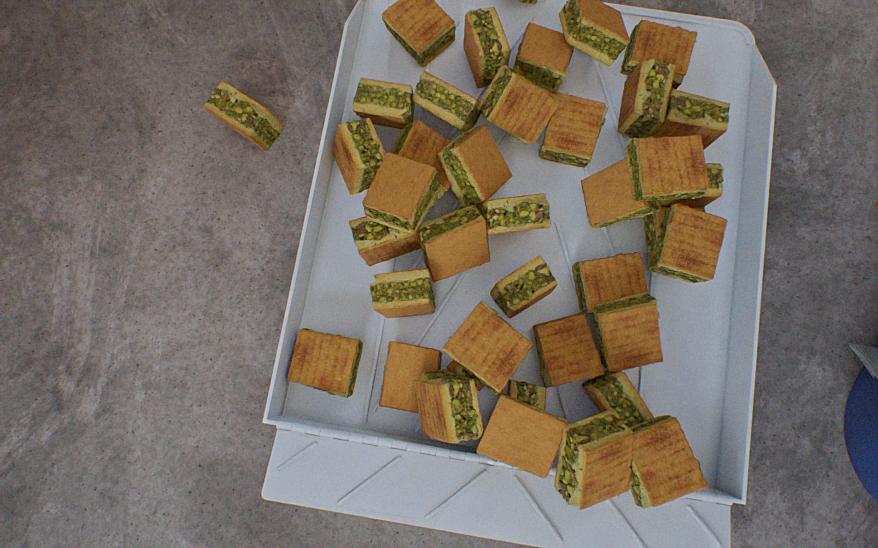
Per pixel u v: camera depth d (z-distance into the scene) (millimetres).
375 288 512
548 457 459
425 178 508
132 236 584
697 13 619
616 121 594
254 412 555
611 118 598
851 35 614
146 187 593
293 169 594
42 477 547
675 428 469
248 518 540
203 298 574
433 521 474
